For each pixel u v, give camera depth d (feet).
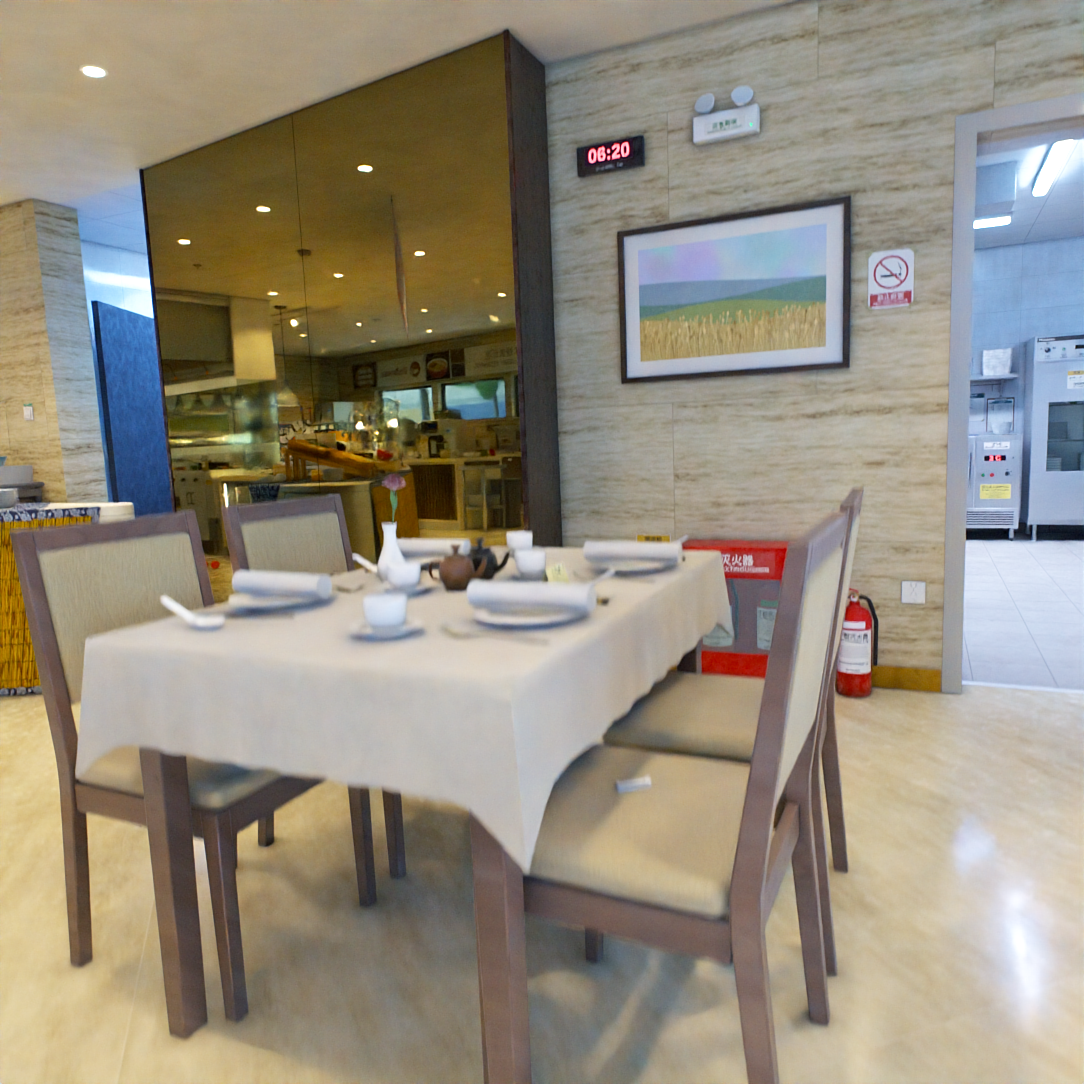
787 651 3.235
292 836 7.375
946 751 8.698
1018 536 24.979
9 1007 5.210
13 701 11.923
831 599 4.205
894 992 5.016
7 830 7.730
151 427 20.416
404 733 3.632
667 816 4.197
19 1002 5.254
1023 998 4.918
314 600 5.251
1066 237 24.186
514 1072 3.837
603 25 10.719
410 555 6.926
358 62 11.466
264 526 7.165
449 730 3.533
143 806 5.103
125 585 5.867
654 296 11.537
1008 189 17.061
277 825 7.605
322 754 3.857
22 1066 4.695
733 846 3.868
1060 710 9.792
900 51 9.904
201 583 6.488
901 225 10.148
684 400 11.593
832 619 4.466
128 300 21.260
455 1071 4.526
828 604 4.106
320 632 4.436
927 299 10.135
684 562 6.383
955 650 10.524
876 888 6.159
